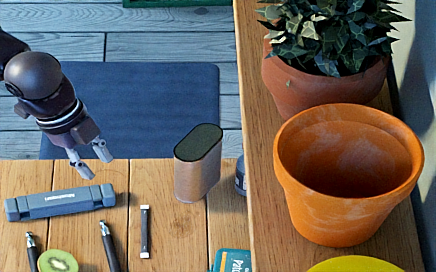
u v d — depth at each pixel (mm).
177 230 1726
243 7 1232
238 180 1750
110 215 1742
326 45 970
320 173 1034
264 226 1024
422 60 1039
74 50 3178
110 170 1806
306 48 1092
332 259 916
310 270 908
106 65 3128
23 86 1452
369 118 988
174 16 3289
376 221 968
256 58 1177
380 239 1017
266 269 990
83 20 3266
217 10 3313
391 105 1135
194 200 1721
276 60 1034
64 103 1498
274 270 990
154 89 3071
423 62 1035
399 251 1008
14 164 1809
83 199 1723
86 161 1817
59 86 1498
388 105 1135
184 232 1723
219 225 1735
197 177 1673
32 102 1479
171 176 1800
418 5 1062
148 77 3103
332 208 920
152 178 1796
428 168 1038
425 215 1038
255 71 1163
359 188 1041
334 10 976
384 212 955
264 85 1149
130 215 1743
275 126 1110
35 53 1465
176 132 2960
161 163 1819
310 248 1008
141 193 1774
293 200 960
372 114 983
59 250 1644
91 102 3028
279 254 1002
